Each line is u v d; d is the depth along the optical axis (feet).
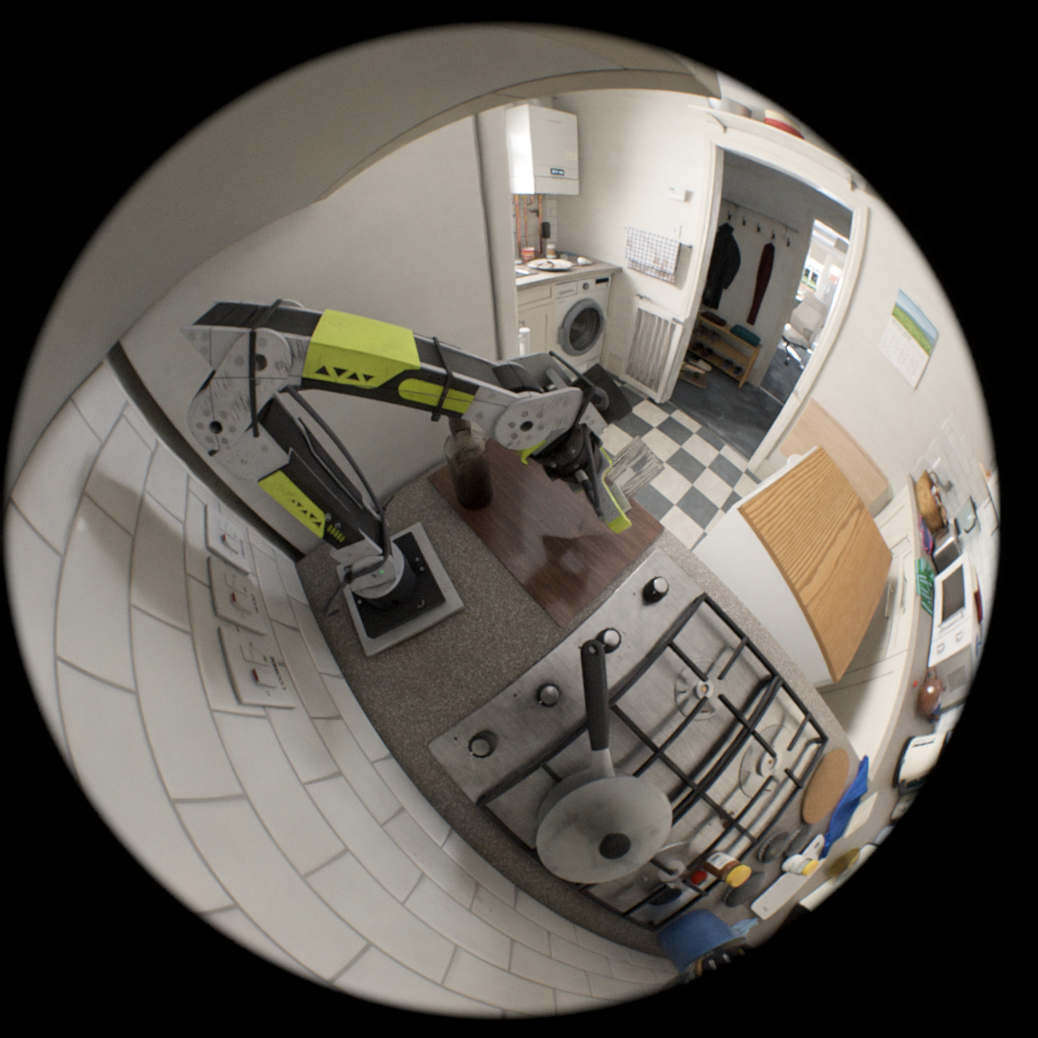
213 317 0.359
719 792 0.912
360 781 0.825
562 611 1.571
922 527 1.310
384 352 0.566
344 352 0.509
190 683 0.447
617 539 1.760
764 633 1.355
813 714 0.986
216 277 0.558
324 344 0.479
